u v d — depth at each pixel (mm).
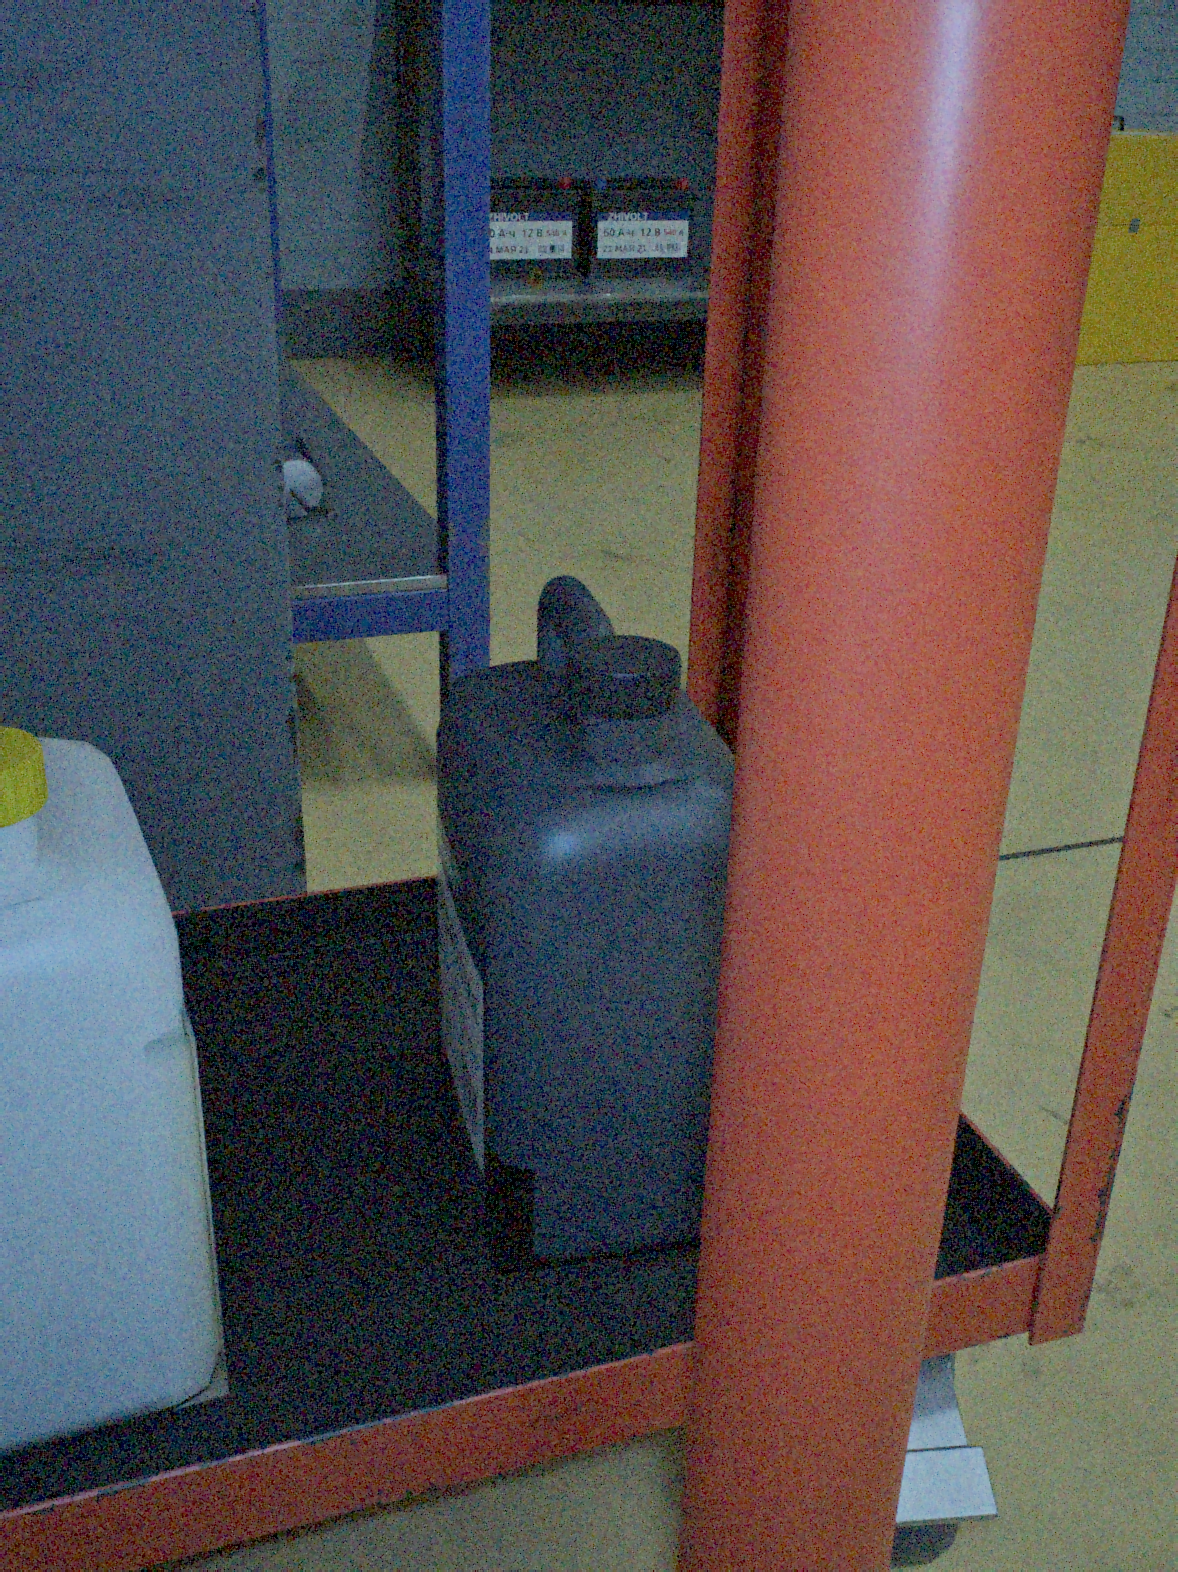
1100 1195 668
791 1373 447
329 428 1946
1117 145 3467
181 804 1018
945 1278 665
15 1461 616
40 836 555
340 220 3389
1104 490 2615
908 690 358
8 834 536
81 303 876
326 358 3498
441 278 1323
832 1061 402
